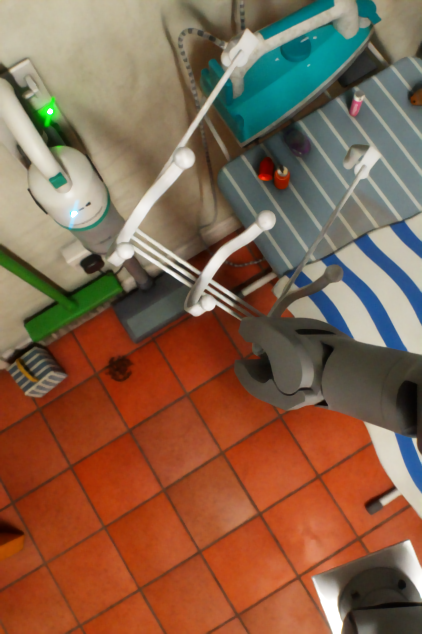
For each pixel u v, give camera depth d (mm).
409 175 816
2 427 1675
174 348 1685
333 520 1572
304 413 1628
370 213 810
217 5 822
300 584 1548
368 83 846
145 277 1544
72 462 1644
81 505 1621
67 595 1579
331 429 1616
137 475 1626
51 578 1590
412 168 818
